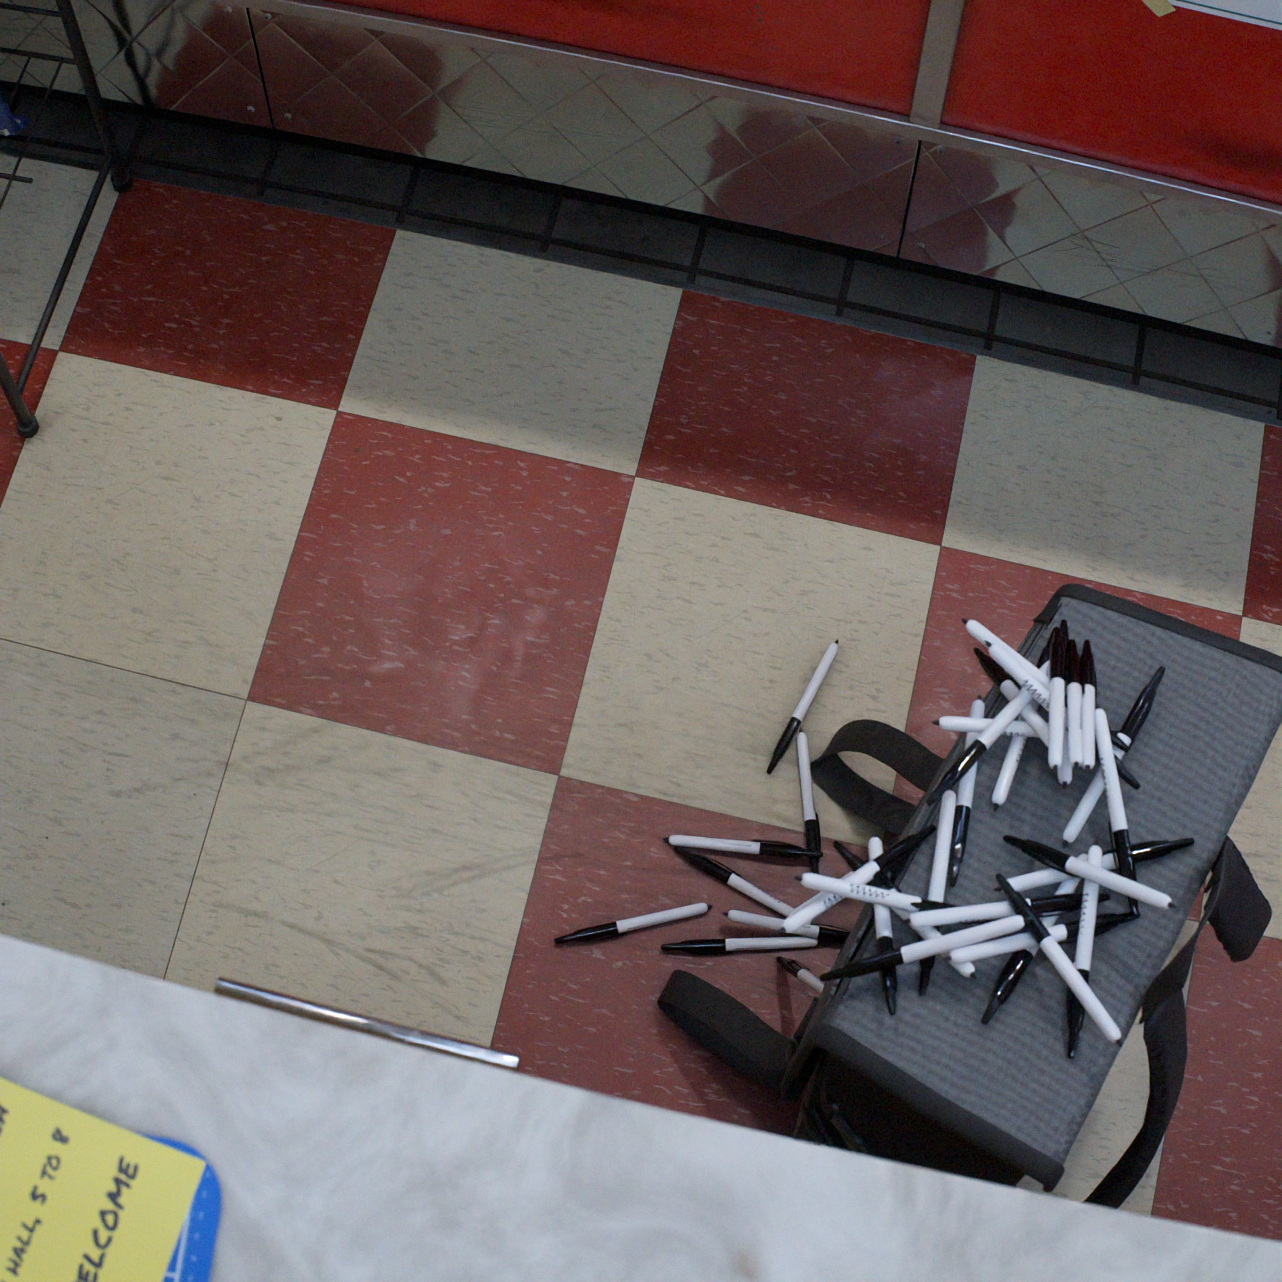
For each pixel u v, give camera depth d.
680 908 2.003
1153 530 2.163
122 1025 1.057
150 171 2.303
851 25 1.866
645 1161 1.038
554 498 2.165
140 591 2.121
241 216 2.282
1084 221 2.036
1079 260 2.095
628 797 2.052
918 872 1.525
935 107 1.928
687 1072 1.956
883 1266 1.020
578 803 2.049
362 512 2.156
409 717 2.077
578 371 2.218
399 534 2.148
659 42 1.951
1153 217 2.002
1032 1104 1.431
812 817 2.036
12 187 2.295
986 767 1.555
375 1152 1.037
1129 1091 1.953
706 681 2.096
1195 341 2.245
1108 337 2.244
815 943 1.994
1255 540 2.161
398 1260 1.018
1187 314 2.129
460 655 2.102
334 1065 1.052
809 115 1.981
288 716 2.076
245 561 2.135
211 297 2.245
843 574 2.139
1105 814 1.533
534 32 1.979
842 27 1.872
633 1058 1.960
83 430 2.186
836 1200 1.032
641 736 2.074
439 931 2.001
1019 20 1.805
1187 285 2.085
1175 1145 1.935
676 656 2.105
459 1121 1.043
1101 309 2.241
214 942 1.992
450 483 2.169
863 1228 1.027
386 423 2.193
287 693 2.084
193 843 2.027
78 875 2.013
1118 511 2.170
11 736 2.063
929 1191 1.034
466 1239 1.022
